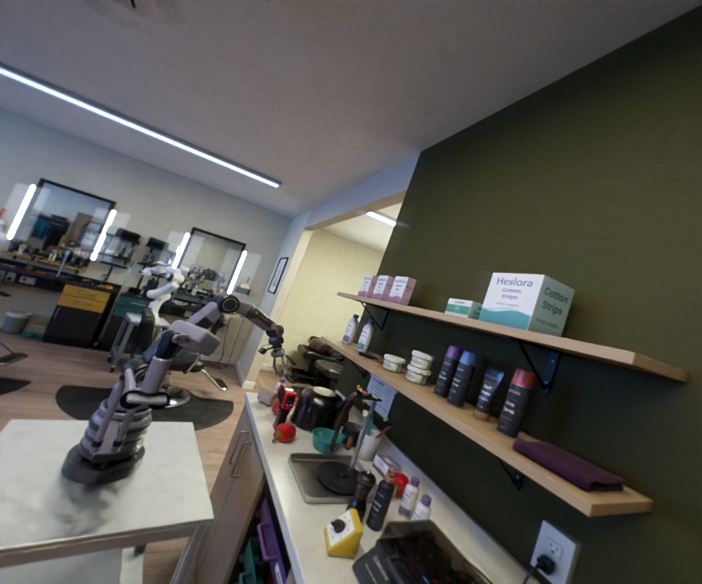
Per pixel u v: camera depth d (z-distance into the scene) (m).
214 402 3.230
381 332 1.668
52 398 2.493
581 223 0.945
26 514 0.750
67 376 2.925
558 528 0.729
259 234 4.805
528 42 1.112
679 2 0.880
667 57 0.899
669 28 0.924
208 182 4.209
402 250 1.778
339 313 5.469
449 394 0.963
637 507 0.590
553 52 1.123
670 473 0.616
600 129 0.999
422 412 1.224
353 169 2.551
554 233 1.009
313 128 2.093
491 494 0.893
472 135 1.587
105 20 1.609
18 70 2.447
